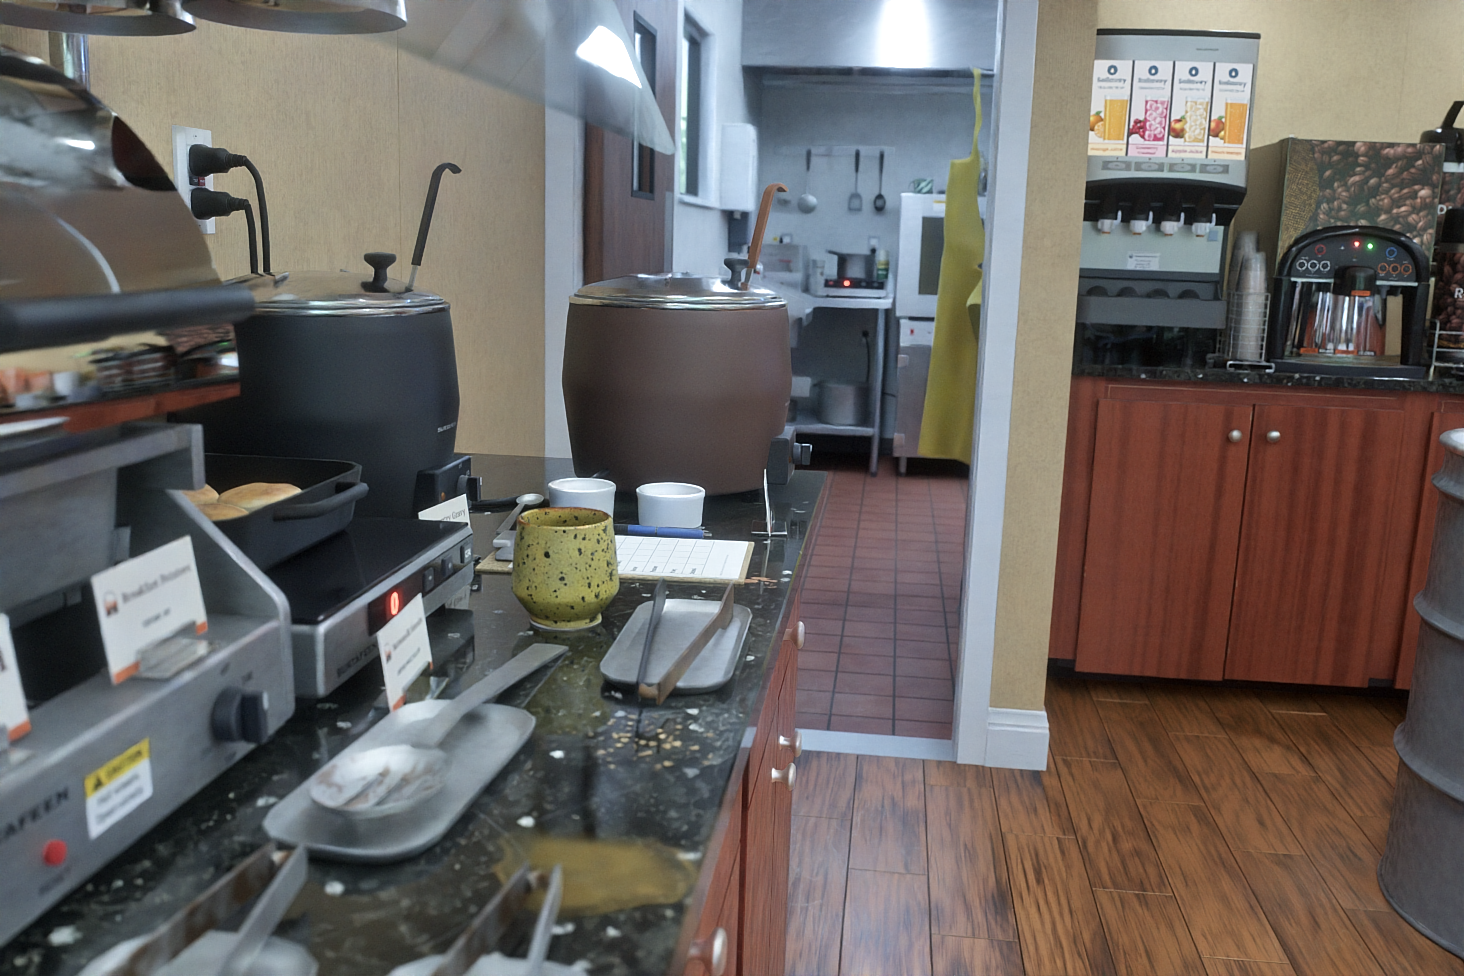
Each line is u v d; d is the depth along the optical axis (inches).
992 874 91.02
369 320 44.74
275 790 26.73
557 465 65.75
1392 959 80.51
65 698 23.11
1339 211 119.43
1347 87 136.09
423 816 25.55
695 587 43.51
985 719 109.46
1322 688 130.14
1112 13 137.92
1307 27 135.45
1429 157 117.35
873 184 261.13
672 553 47.45
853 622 151.23
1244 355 120.05
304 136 62.50
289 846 23.79
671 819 26.04
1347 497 119.68
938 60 219.31
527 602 38.02
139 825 23.15
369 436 45.22
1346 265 119.20
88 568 25.45
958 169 132.50
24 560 23.39
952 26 217.87
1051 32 98.28
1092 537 123.76
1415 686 86.58
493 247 93.07
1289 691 130.67
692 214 181.26
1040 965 79.39
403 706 31.46
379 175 71.90
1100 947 81.60
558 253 106.47
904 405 241.64
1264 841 96.95
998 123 100.17
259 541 33.25
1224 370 118.85
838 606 157.72
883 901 86.88
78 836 21.31
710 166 198.94
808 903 86.36
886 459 266.49
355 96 68.07
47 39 42.95
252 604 28.55
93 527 25.44
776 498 58.94
